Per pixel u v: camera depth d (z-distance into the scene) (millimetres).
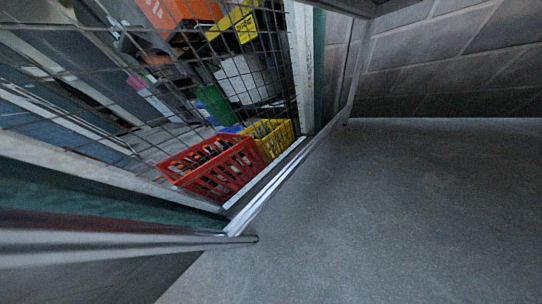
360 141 785
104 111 2628
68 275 206
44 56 1813
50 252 97
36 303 191
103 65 2198
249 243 385
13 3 1566
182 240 187
